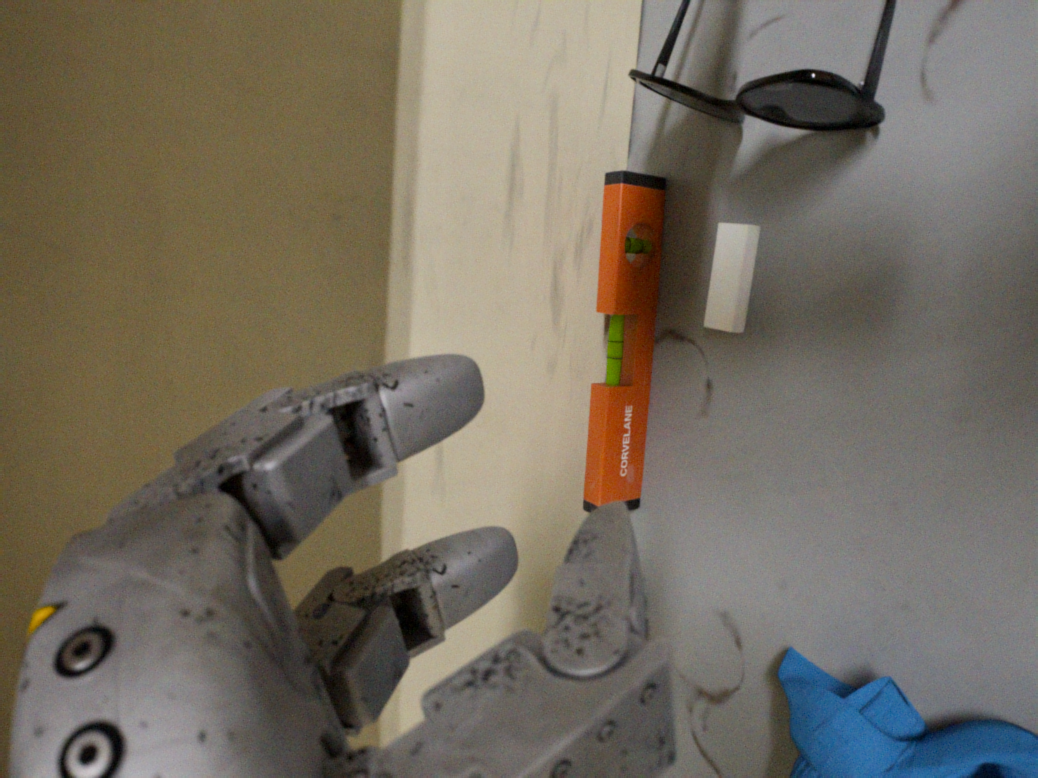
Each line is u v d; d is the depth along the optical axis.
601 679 0.094
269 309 0.340
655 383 0.435
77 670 0.074
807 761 0.281
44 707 0.070
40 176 0.268
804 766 0.281
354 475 0.160
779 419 0.354
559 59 0.400
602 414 0.423
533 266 0.425
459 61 0.365
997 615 0.259
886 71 0.288
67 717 0.069
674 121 0.405
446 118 0.369
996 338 0.257
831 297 0.323
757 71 0.349
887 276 0.297
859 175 0.305
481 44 0.369
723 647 0.395
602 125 0.429
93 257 0.288
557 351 0.452
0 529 0.289
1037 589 0.245
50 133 0.266
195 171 0.304
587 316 0.459
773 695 0.363
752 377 0.368
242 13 0.298
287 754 0.075
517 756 0.084
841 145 0.311
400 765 0.086
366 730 0.437
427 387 0.161
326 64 0.326
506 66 0.381
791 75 0.261
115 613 0.082
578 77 0.410
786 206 0.342
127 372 0.308
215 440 0.136
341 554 0.396
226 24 0.295
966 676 0.270
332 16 0.321
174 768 0.066
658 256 0.421
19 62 0.253
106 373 0.303
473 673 0.100
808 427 0.339
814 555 0.339
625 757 0.095
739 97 0.295
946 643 0.279
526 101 0.394
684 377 0.413
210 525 0.099
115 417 0.309
